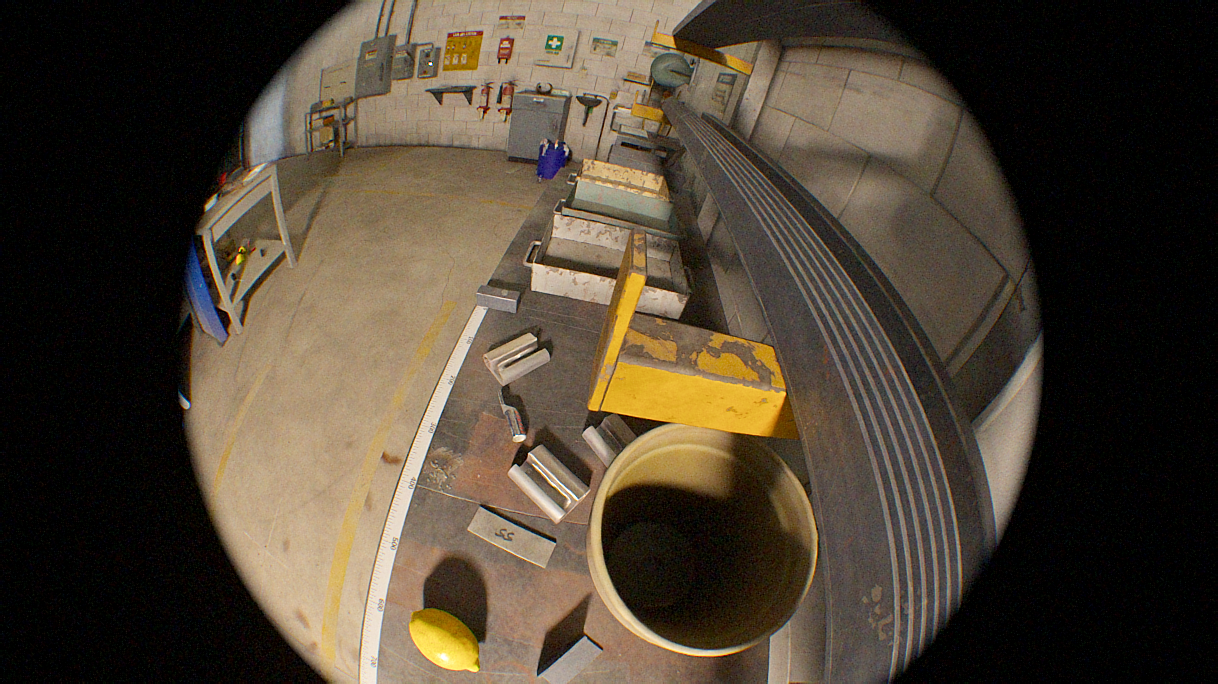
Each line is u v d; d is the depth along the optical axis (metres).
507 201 2.922
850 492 0.112
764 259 0.232
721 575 0.378
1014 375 0.136
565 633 0.343
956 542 0.058
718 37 0.601
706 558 0.423
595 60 3.045
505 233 2.532
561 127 3.434
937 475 0.082
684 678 0.313
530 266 0.807
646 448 0.353
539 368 0.633
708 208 1.282
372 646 0.241
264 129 2.739
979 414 0.180
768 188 0.274
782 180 0.464
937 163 0.285
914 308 0.369
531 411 0.568
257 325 1.373
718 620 0.285
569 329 0.718
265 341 1.333
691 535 0.456
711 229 1.349
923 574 0.062
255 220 2.076
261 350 1.286
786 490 0.341
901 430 0.103
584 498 0.487
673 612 0.352
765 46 0.762
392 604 0.301
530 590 0.376
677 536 0.463
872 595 0.076
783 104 0.806
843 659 0.068
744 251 0.269
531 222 0.990
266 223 2.073
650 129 3.315
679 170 2.162
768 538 0.345
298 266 1.802
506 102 3.331
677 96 2.738
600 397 0.194
